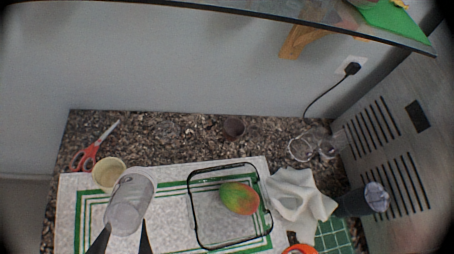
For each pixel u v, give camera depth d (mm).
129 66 570
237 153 747
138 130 714
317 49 573
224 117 811
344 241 663
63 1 388
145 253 252
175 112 778
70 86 609
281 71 641
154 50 532
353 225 699
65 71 555
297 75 663
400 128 562
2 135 806
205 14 459
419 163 502
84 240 523
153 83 638
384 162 610
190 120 774
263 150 774
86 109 711
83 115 698
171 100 719
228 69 615
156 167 661
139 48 521
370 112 667
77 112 698
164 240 567
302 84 704
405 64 543
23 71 529
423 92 495
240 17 473
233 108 795
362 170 691
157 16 451
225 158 728
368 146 671
